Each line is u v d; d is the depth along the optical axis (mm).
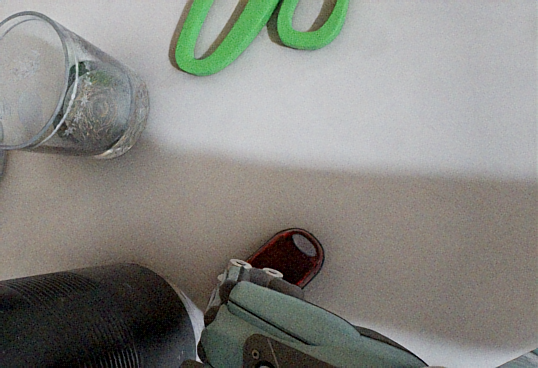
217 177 282
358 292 231
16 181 389
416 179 221
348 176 239
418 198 220
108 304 229
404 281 220
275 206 260
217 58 279
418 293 217
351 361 129
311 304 148
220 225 278
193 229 288
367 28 241
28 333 179
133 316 235
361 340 134
